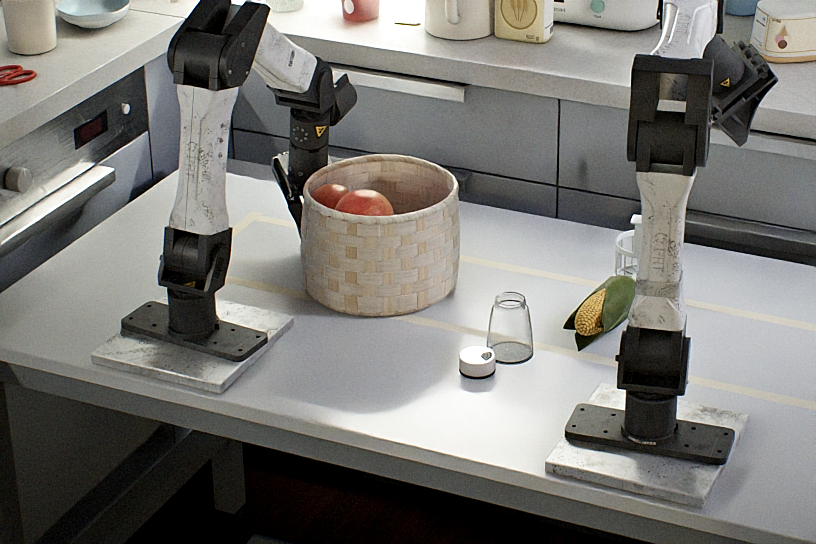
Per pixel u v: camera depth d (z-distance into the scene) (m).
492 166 2.900
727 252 2.663
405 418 2.238
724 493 2.094
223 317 2.440
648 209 2.070
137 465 3.130
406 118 2.928
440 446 2.181
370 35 2.925
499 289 2.552
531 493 2.151
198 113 2.295
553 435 2.205
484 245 2.679
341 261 2.442
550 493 2.127
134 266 2.610
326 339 2.418
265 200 2.819
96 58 2.821
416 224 2.431
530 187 2.887
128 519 2.869
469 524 3.227
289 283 2.565
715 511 2.061
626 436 2.152
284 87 2.490
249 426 2.287
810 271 2.609
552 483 2.120
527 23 2.884
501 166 2.893
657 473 2.103
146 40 2.900
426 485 2.210
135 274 2.587
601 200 2.845
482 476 2.157
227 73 2.269
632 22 2.925
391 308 2.463
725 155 2.729
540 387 2.308
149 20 2.986
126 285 2.556
